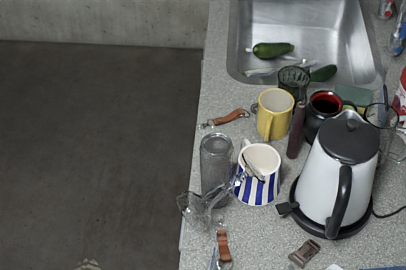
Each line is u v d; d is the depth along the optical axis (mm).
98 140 2520
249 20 1907
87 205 2255
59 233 2154
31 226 2179
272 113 1242
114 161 2427
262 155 1195
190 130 2551
